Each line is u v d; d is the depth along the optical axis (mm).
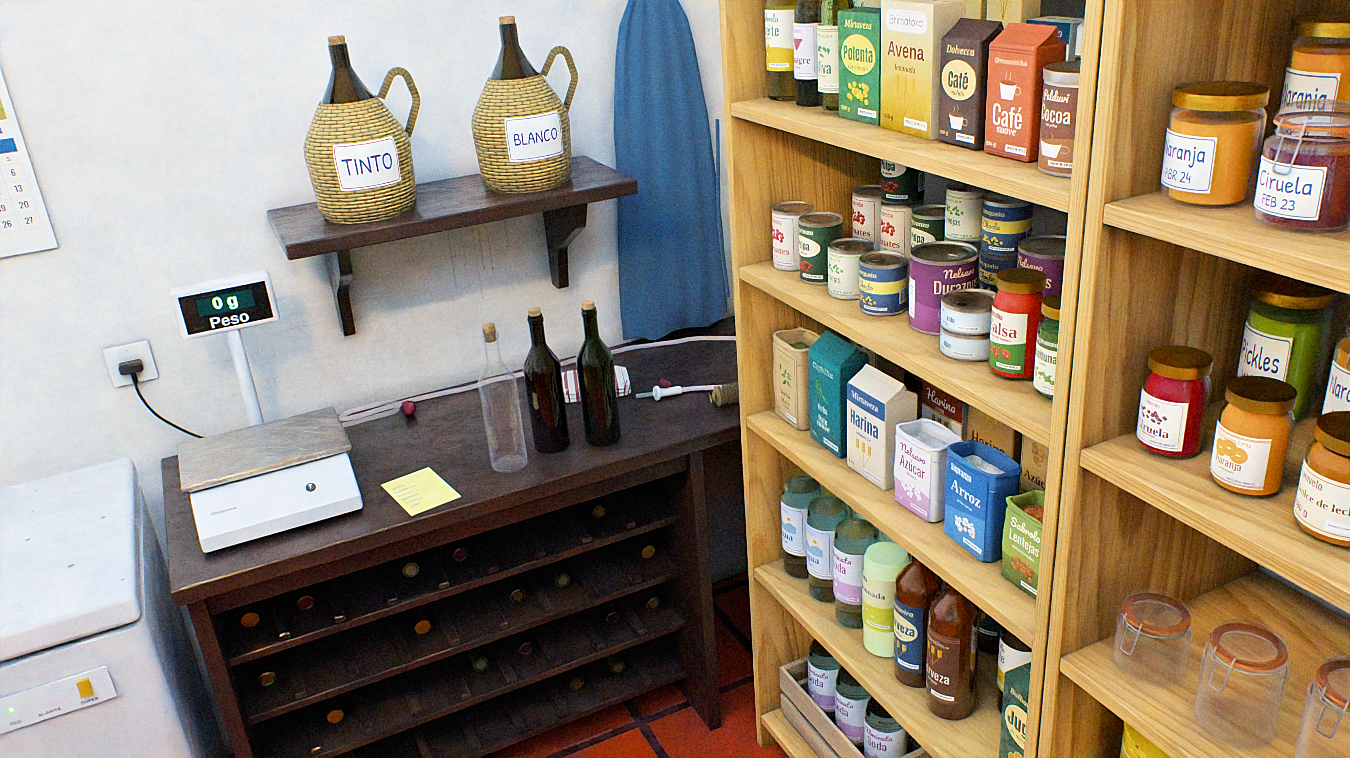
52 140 1945
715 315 2655
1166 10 1076
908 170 1827
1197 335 1277
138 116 1993
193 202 2086
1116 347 1220
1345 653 1348
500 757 2462
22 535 1854
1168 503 1149
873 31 1524
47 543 1823
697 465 2204
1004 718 1629
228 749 2529
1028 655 1703
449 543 2230
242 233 2146
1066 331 1224
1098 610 1382
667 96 2391
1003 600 1495
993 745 1725
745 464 2130
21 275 1998
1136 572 1390
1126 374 1244
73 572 1733
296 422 2092
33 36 1879
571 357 2563
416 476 2070
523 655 2397
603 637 2435
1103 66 1085
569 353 2570
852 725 2175
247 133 2086
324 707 2285
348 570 1955
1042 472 1672
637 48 2322
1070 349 1226
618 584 2375
